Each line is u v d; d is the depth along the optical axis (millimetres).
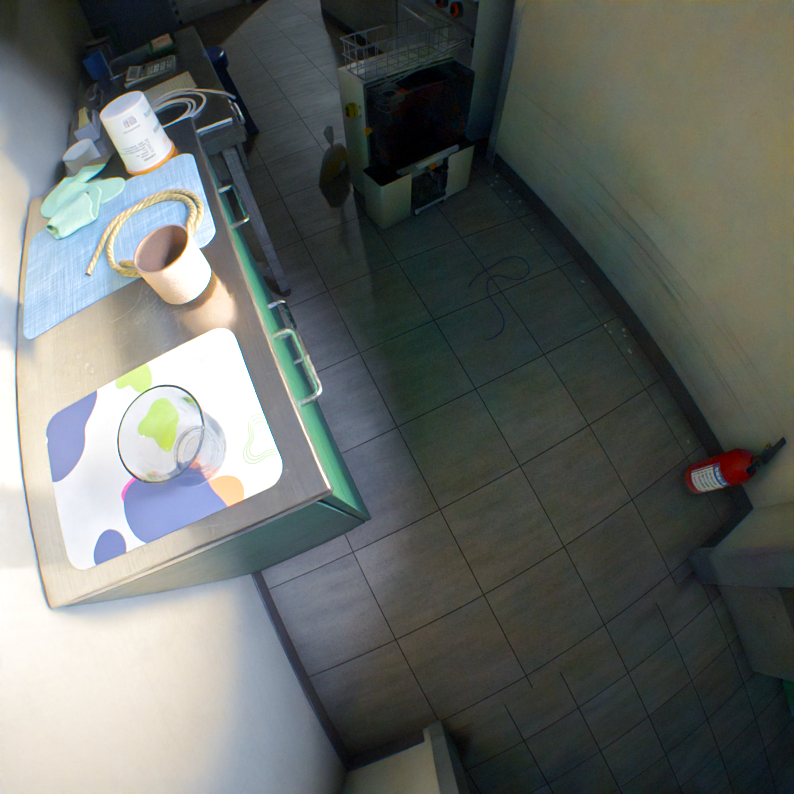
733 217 821
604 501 1205
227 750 511
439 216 1648
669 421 1295
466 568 1150
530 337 1428
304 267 1563
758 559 802
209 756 461
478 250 1577
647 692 960
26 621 313
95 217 568
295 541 735
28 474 415
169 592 645
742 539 955
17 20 583
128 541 386
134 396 449
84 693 332
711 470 1061
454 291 1504
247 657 785
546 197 1539
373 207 1560
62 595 361
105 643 420
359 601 1122
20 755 196
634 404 1323
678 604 1061
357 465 1275
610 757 885
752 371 951
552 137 1323
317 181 1751
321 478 414
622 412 1314
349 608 1114
